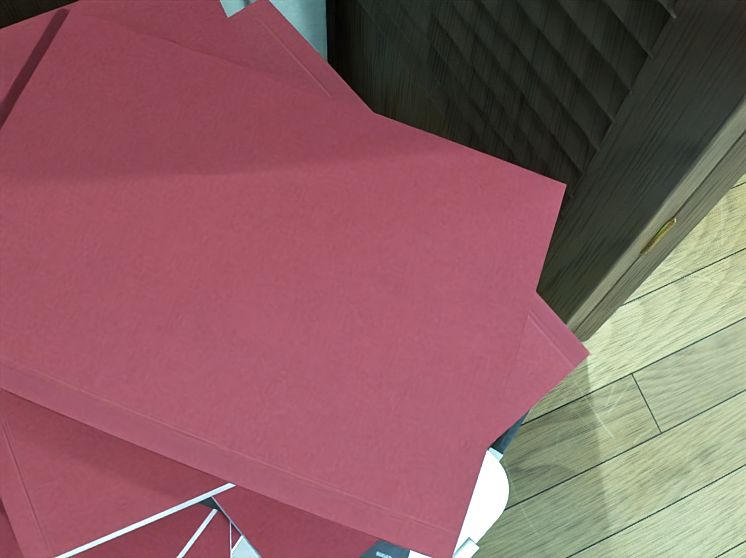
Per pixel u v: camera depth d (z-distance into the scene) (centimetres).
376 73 72.0
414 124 70.2
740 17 31.0
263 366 31.0
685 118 37.5
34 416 31.0
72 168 32.6
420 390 31.3
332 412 30.7
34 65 35.5
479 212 33.7
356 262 32.6
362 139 34.2
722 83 34.0
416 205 33.6
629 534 71.5
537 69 47.3
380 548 33.8
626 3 37.7
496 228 33.6
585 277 55.7
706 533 71.6
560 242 56.5
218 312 31.4
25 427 30.8
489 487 54.8
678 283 78.7
